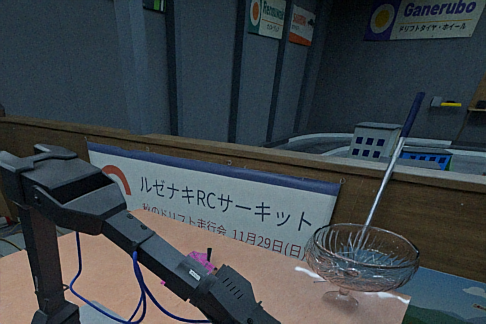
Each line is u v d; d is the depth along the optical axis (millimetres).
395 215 1205
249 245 1175
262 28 5589
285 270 1026
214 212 1658
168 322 801
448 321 1299
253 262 1067
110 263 1047
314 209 1345
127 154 1823
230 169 1471
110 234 338
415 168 1156
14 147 2484
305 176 1319
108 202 339
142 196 1906
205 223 1741
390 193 1175
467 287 1192
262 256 1104
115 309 842
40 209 315
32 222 380
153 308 848
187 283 333
